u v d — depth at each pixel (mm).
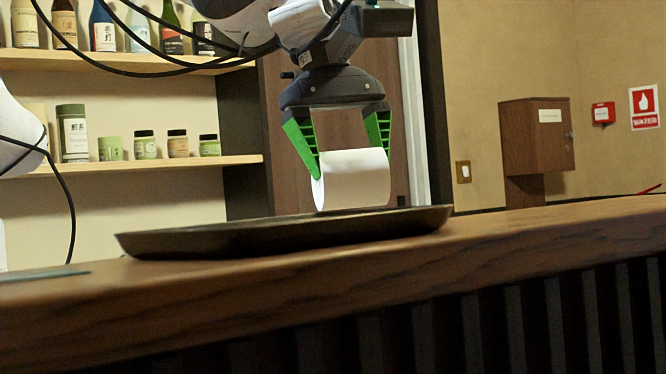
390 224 629
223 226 700
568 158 4061
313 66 1161
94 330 439
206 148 2865
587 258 707
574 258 696
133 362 589
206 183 3014
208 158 2780
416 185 3773
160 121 2914
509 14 4130
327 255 539
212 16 1200
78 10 2754
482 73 3984
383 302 564
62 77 2708
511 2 4144
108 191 2784
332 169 1125
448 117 3825
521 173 3972
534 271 663
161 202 2900
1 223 1526
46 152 1546
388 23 1066
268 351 658
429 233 664
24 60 2462
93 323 439
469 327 779
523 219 759
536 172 3922
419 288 585
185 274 477
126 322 450
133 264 587
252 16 1210
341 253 546
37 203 2637
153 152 2729
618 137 4336
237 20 1203
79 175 2725
